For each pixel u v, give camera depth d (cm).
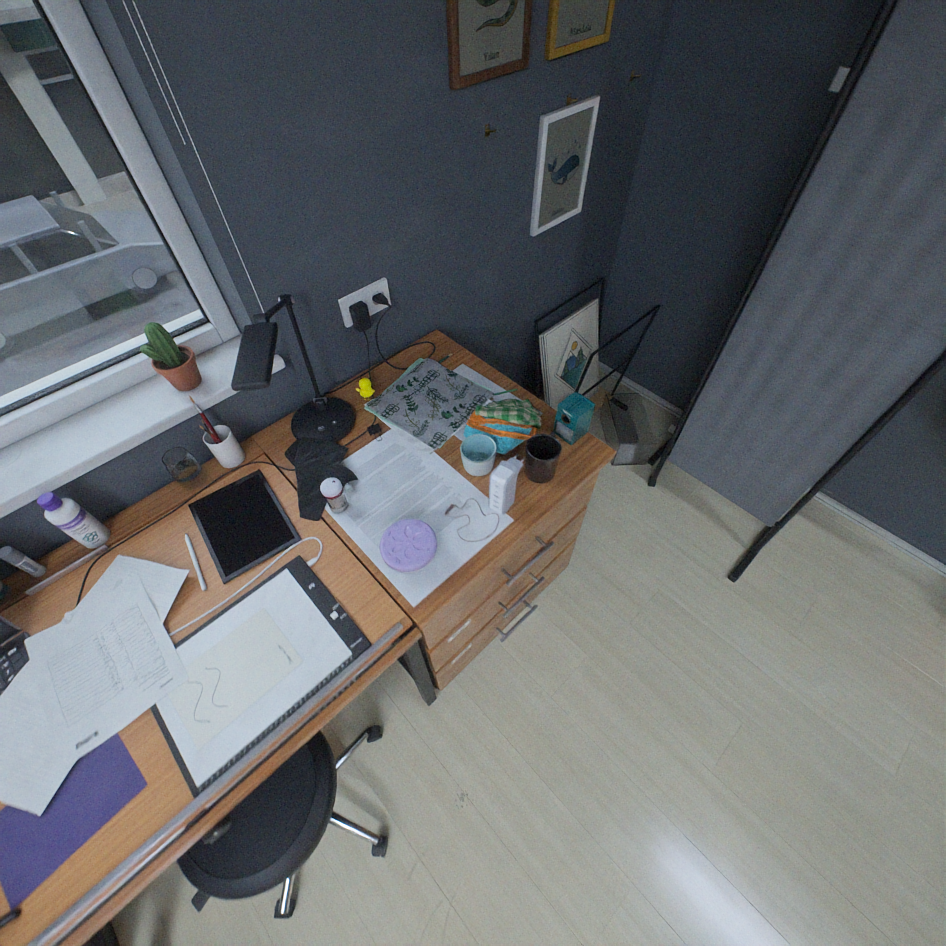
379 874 131.0
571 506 130.4
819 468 145.4
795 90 135.9
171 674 89.7
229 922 125.7
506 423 119.6
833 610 173.3
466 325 165.8
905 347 112.3
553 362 202.9
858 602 174.9
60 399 104.6
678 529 194.1
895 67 89.4
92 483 106.6
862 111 95.7
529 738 150.2
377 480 117.1
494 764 146.1
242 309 109.7
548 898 127.6
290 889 122.4
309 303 118.1
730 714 153.5
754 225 162.5
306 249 109.5
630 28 138.8
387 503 113.0
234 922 125.6
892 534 187.5
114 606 97.8
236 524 109.4
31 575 103.2
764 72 138.6
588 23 126.0
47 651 92.4
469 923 124.9
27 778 80.3
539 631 170.2
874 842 133.7
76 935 71.5
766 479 161.4
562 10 118.3
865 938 122.2
